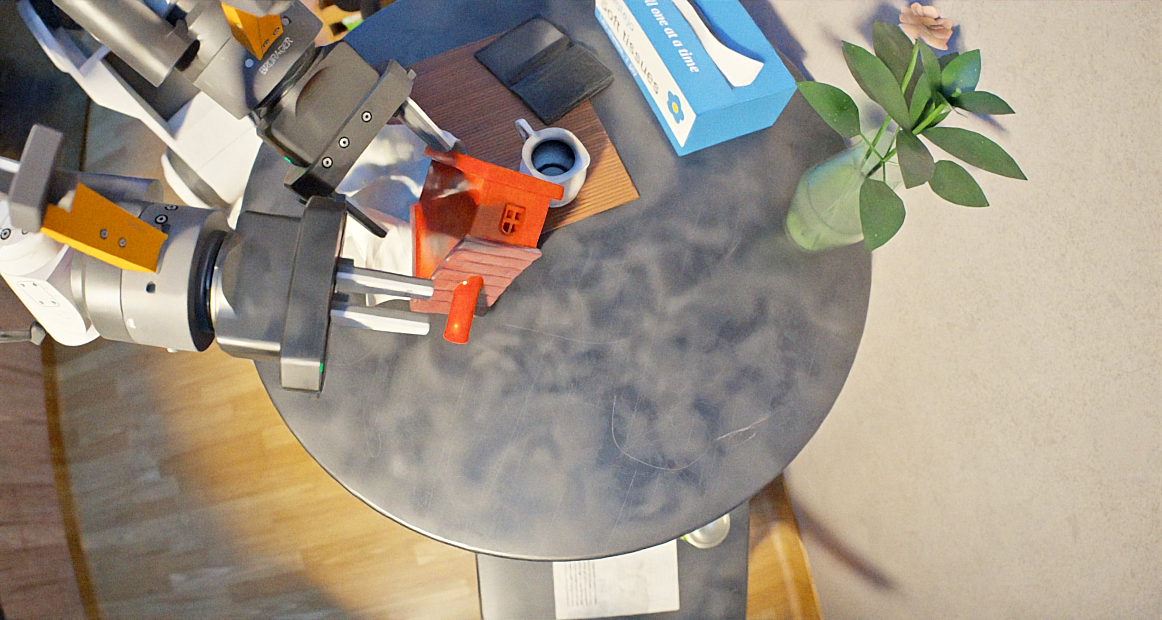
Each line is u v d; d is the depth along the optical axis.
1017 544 0.448
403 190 0.493
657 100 0.547
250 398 1.227
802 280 0.532
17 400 0.990
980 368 0.480
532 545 0.476
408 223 0.483
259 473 1.190
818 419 0.503
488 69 0.571
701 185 0.552
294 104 0.316
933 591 0.620
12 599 0.745
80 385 1.220
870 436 0.731
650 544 0.478
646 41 0.507
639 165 0.555
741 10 0.513
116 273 0.243
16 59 0.977
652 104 0.564
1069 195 0.319
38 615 0.811
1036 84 0.315
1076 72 0.270
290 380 0.291
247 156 0.668
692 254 0.536
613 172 0.549
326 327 0.307
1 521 0.810
